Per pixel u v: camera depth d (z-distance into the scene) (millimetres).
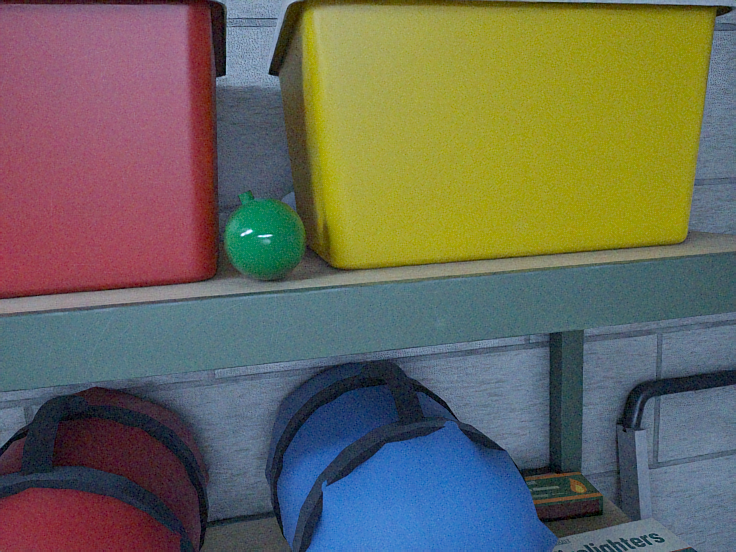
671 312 438
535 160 465
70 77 385
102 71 389
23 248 399
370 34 418
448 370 845
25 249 400
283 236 398
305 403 678
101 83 390
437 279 397
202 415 779
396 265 460
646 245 505
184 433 709
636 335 903
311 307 380
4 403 725
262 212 399
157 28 391
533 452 895
